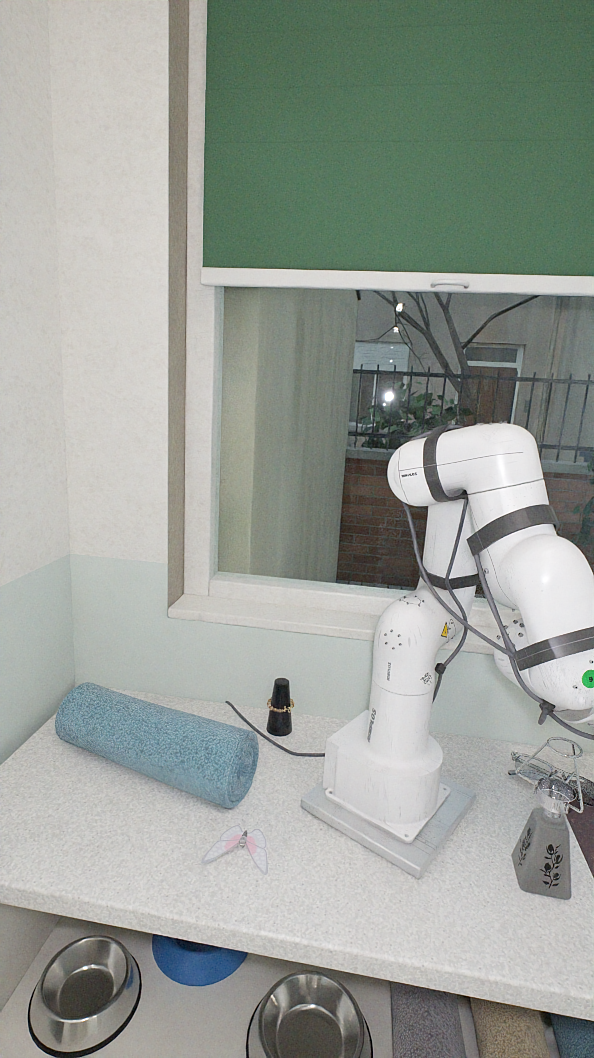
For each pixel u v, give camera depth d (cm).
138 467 92.2
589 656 52.2
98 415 91.3
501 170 79.5
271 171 84.1
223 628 96.4
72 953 86.7
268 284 87.1
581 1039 74.1
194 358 94.8
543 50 75.8
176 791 76.6
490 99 77.9
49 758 81.9
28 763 80.6
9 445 79.3
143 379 88.8
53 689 96.4
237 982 87.1
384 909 60.5
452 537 74.4
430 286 83.4
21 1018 80.5
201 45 84.1
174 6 78.6
